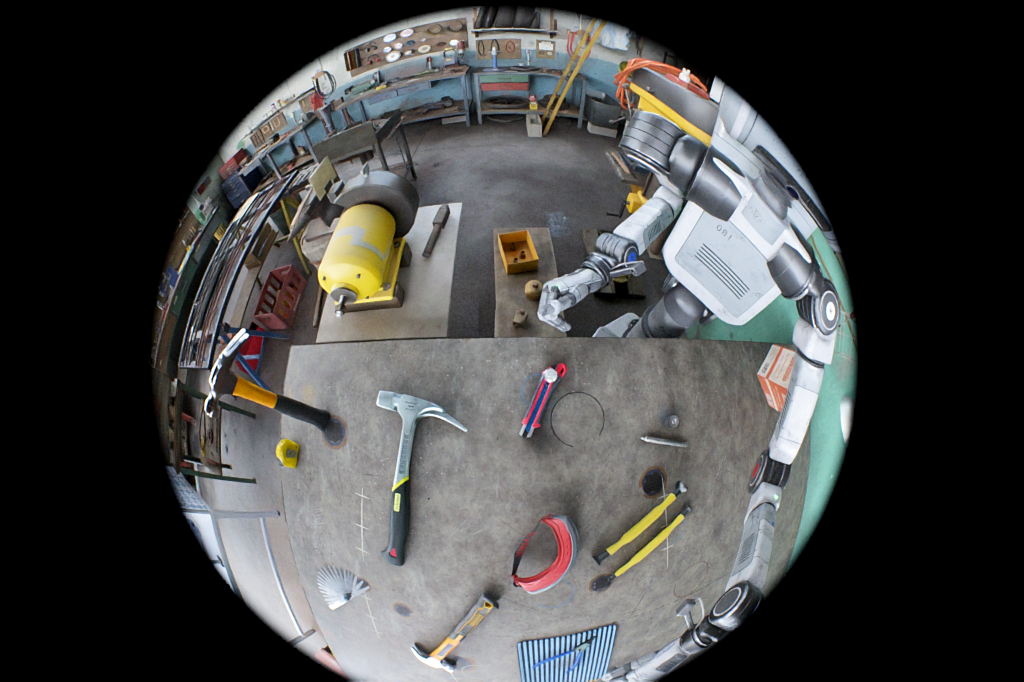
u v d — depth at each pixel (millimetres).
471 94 2301
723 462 462
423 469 491
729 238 288
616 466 482
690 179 260
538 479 482
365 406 529
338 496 468
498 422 516
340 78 1419
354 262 479
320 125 2161
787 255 194
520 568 425
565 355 551
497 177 2049
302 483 472
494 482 482
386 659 299
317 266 1415
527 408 522
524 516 460
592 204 1930
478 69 1777
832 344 166
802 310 233
